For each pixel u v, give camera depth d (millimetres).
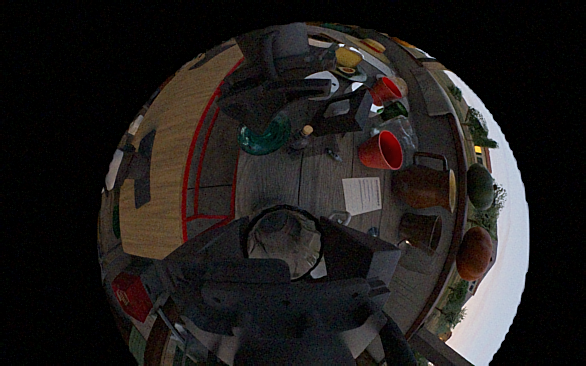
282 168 260
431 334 425
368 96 149
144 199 108
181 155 138
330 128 209
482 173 154
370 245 61
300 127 241
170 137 102
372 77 223
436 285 404
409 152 394
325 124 200
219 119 568
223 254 63
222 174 752
